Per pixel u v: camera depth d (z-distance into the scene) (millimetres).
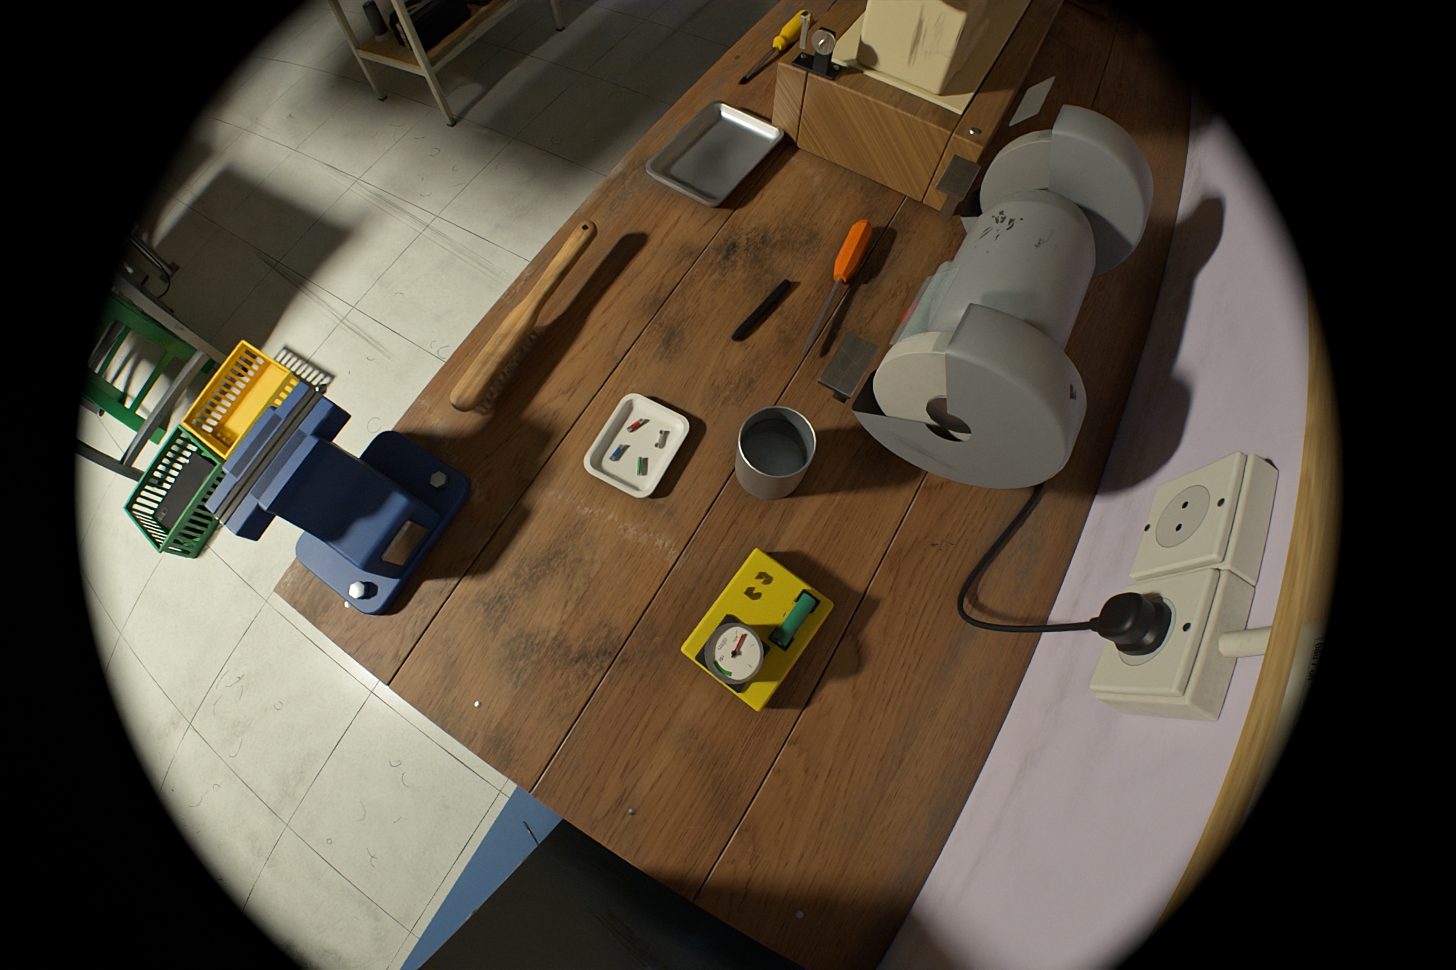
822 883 456
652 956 405
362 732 1224
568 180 1712
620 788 482
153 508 1353
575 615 528
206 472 1356
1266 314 393
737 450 521
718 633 466
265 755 1201
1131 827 286
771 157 701
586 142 1764
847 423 587
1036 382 361
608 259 652
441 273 1608
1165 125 745
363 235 1662
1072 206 455
